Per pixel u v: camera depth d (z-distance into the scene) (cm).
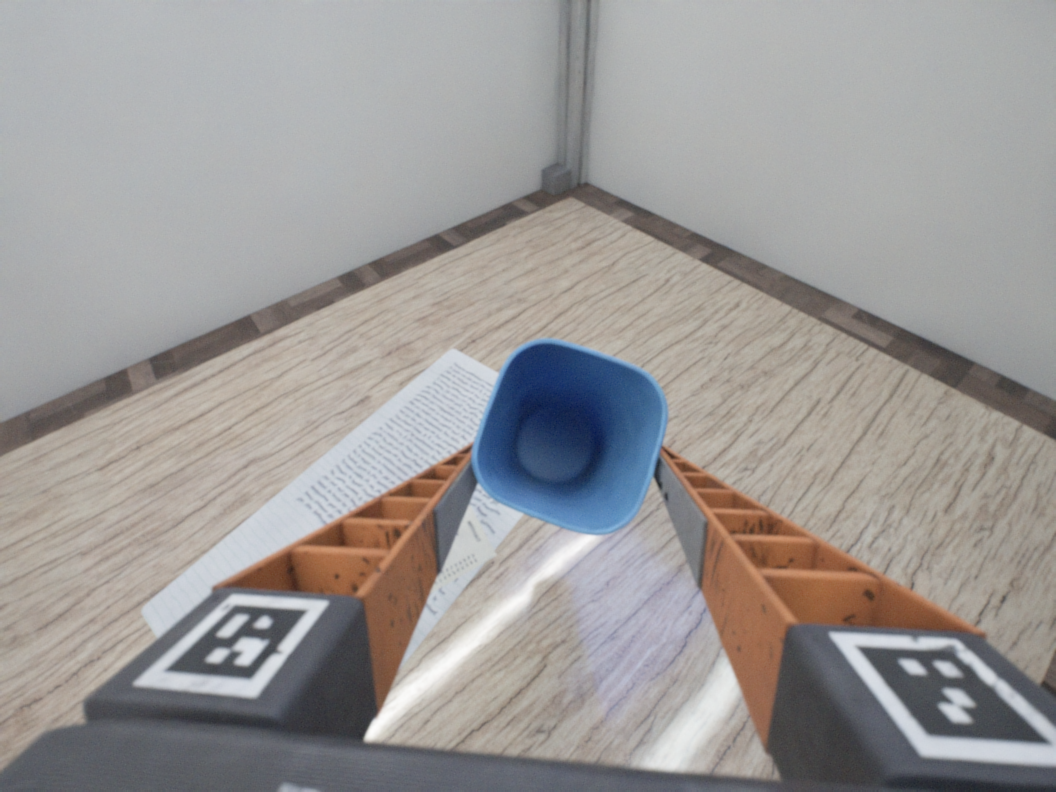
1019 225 39.6
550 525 37.6
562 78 66.7
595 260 63.0
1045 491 37.5
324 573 9.1
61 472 43.3
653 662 30.7
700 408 45.0
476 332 54.1
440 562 11.6
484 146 66.2
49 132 38.1
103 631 33.5
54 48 35.6
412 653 31.7
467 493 14.6
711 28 50.9
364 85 51.4
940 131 40.5
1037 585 32.7
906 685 5.5
